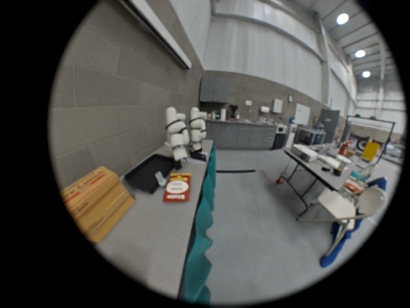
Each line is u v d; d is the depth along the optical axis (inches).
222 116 72.68
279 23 59.25
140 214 4.23
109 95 6.09
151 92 19.24
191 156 22.75
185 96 47.10
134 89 12.41
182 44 26.86
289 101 92.39
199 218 9.89
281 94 90.83
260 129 76.74
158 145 25.28
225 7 50.19
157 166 15.75
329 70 68.30
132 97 12.37
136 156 14.26
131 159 12.33
